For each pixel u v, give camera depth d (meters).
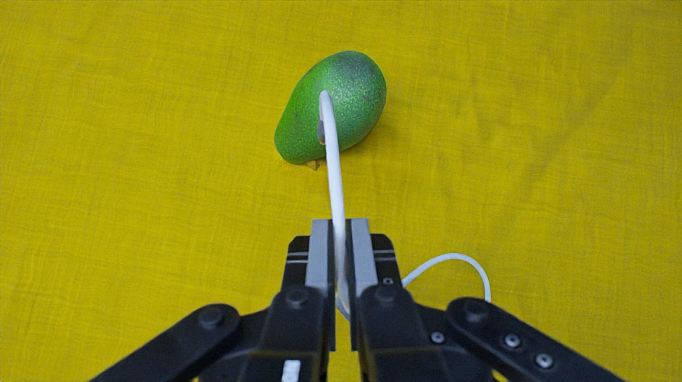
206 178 0.344
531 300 0.331
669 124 0.356
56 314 0.324
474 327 0.086
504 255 0.336
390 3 0.372
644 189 0.346
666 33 0.371
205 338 0.086
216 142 0.349
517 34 0.368
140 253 0.333
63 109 0.351
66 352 0.320
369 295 0.097
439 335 0.091
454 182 0.345
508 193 0.345
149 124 0.351
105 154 0.346
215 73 0.359
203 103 0.354
